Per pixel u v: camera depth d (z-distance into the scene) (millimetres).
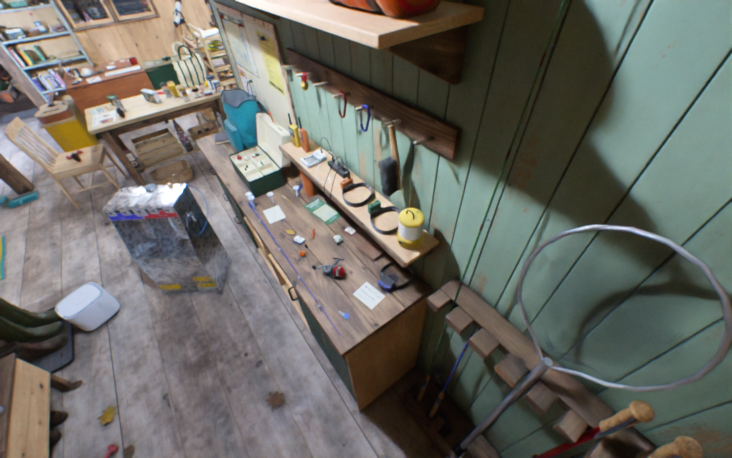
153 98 3098
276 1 753
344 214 1646
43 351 2089
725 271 484
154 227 2025
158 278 2277
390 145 1075
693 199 475
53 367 2050
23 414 1549
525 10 544
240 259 2640
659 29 422
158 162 3381
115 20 4809
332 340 1156
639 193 530
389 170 1021
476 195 847
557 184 644
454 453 1541
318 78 1238
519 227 777
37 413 1627
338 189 1332
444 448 1557
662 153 480
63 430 1790
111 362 2060
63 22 4315
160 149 3347
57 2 4413
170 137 3600
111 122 2881
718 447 621
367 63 970
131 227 2114
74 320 2080
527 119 632
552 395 826
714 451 631
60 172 2938
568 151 594
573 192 623
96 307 2158
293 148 1593
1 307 2041
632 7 434
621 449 737
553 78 557
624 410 657
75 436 1764
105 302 2207
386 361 1533
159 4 5002
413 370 1927
